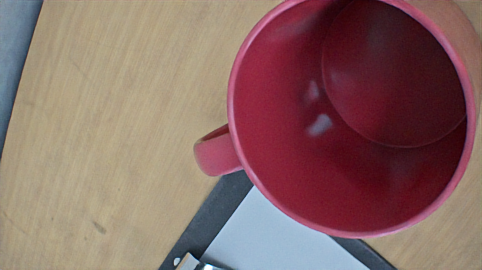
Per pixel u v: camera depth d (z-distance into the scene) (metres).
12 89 0.385
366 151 0.257
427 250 0.276
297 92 0.243
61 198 0.376
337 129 0.262
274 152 0.210
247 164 0.193
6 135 0.388
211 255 0.328
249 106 0.201
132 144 0.336
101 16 0.322
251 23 0.284
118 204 0.354
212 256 0.328
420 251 0.278
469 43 0.192
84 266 0.386
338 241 0.292
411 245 0.279
